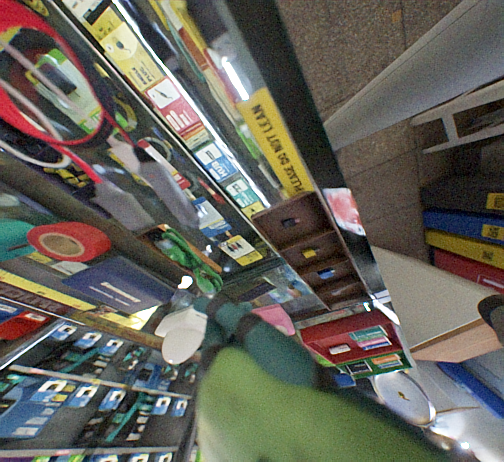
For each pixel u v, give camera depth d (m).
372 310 0.244
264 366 0.063
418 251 1.421
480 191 0.795
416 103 0.263
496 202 0.768
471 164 0.923
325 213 0.125
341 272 0.189
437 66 0.207
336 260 0.162
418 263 1.123
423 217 1.204
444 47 0.194
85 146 0.095
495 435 2.839
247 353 0.072
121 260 0.151
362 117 0.347
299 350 0.069
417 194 1.096
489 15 0.158
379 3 0.616
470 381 2.762
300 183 0.126
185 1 0.070
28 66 0.080
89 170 0.101
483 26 0.164
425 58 0.213
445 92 0.231
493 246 0.919
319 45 0.670
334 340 0.298
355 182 1.021
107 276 0.140
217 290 0.180
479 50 0.175
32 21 0.067
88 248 0.130
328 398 0.051
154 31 0.075
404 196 1.099
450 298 0.784
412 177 1.024
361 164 0.959
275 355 0.066
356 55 0.693
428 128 0.870
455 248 1.139
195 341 0.179
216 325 0.103
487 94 0.592
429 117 0.772
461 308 0.739
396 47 0.686
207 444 0.055
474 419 3.059
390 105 0.287
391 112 0.299
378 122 0.337
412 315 0.890
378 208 1.142
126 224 0.111
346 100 0.780
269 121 0.102
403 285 0.992
